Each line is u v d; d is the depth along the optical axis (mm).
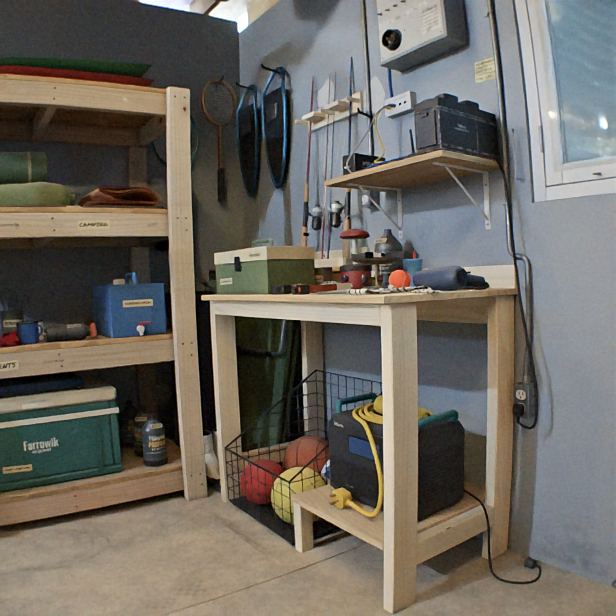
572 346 1416
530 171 1490
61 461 1937
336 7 2143
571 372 1422
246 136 2753
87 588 1449
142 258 2570
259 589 1473
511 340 1555
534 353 1521
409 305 1303
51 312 2366
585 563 1382
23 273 2287
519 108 1491
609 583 1313
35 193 1960
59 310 2387
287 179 2541
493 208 1607
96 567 1579
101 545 1735
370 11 1975
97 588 1453
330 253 2274
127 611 1341
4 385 1857
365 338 2151
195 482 2160
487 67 1565
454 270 1449
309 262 1889
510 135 1528
